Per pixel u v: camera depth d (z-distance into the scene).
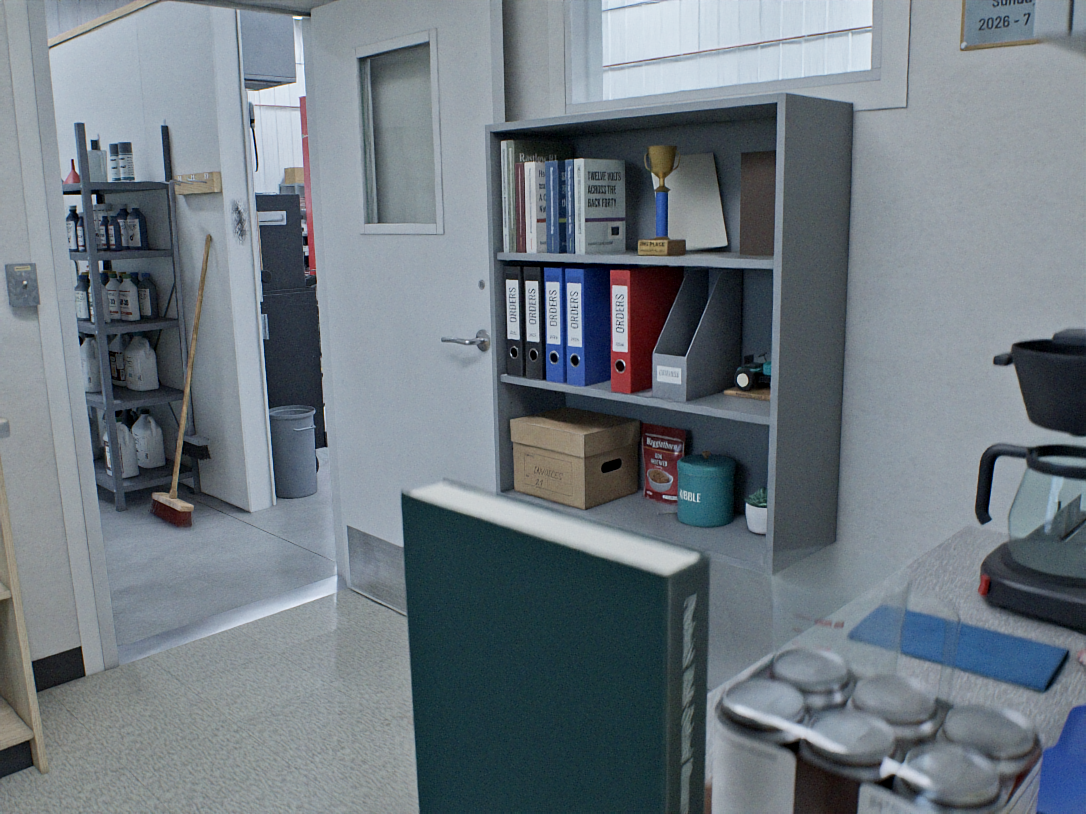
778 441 1.936
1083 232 1.719
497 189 2.417
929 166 1.900
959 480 1.960
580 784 0.534
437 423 2.940
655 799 0.494
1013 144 1.780
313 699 2.705
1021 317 1.821
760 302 2.206
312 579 3.605
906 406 2.016
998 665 0.928
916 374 1.989
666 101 2.318
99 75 4.866
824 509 2.122
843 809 0.591
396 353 3.038
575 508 2.413
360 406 3.238
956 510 1.974
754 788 0.638
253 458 4.409
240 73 4.107
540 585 0.530
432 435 2.968
